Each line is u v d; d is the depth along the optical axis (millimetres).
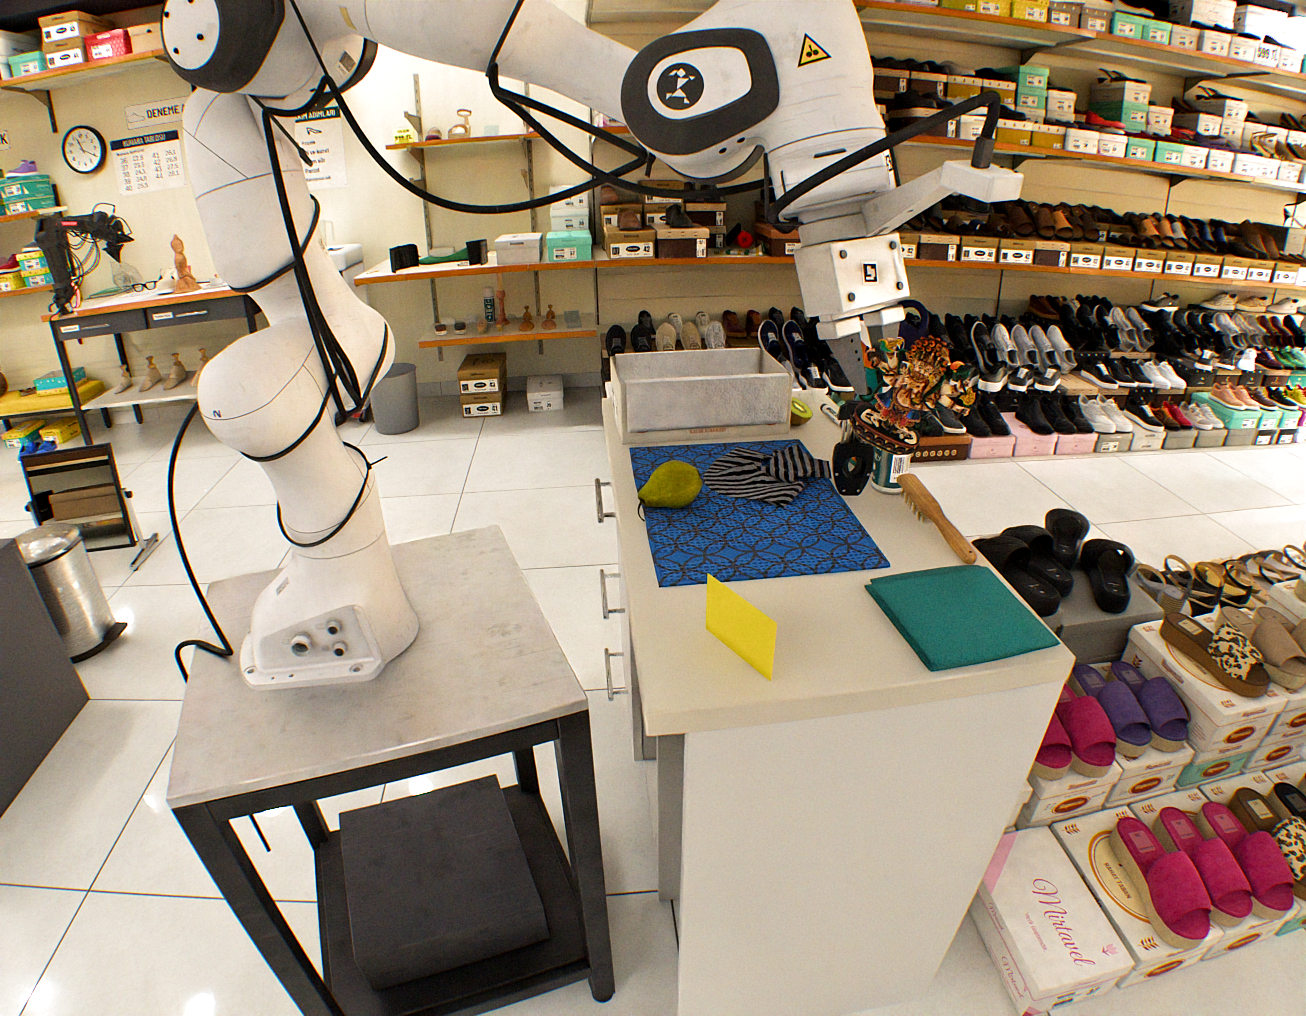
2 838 1237
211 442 3430
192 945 1081
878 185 400
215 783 610
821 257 468
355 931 908
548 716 726
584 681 1802
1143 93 3194
